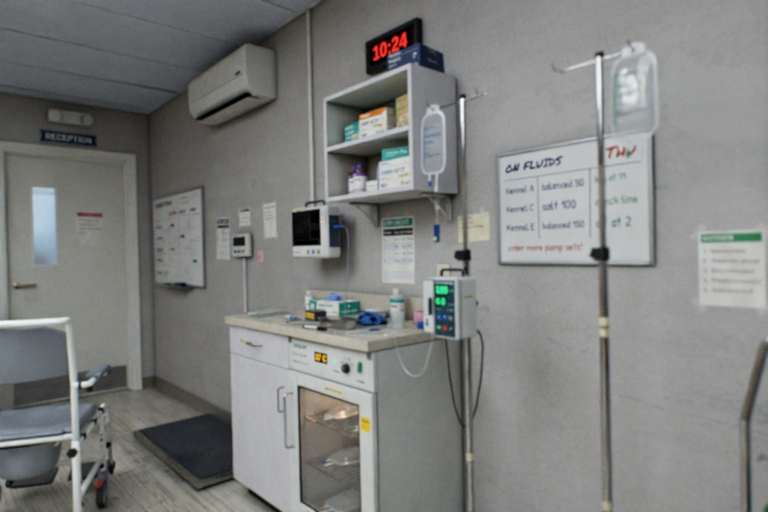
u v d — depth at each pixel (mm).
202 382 4027
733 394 1376
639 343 1554
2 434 2074
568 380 1729
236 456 2560
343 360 1883
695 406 1444
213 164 3786
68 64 3577
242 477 2516
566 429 1738
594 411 1664
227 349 3680
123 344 4742
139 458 3121
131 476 2868
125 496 2630
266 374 2316
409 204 2274
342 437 1902
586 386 1682
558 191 1731
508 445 1913
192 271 4086
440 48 2119
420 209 2224
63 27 2990
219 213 3728
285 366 2191
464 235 1705
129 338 4739
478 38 1974
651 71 1225
